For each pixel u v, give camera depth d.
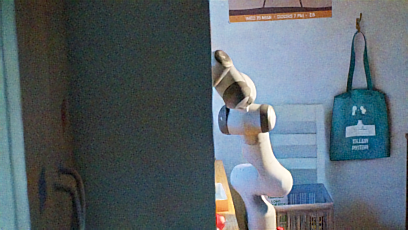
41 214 1.602
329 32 4.921
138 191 2.323
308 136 4.942
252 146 3.924
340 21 4.912
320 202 4.880
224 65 3.362
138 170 2.312
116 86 2.266
